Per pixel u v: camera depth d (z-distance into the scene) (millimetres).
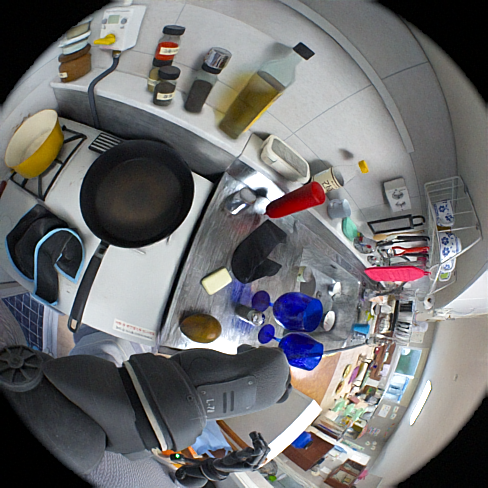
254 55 166
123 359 404
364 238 394
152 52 142
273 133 364
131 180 296
